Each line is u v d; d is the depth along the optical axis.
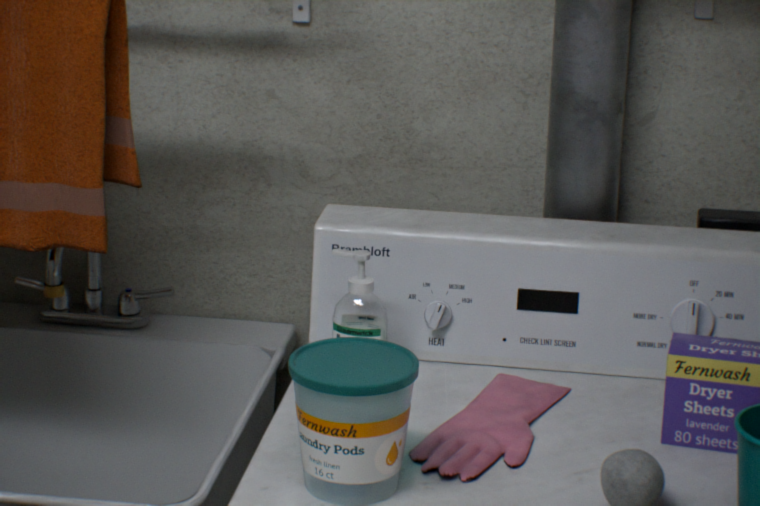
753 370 1.852
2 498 1.869
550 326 2.099
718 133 2.242
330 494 1.740
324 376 1.708
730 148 2.245
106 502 1.856
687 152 2.256
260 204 2.372
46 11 1.921
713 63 2.214
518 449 1.863
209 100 2.335
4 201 2.008
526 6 2.227
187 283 2.427
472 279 2.107
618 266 2.079
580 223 2.156
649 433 1.934
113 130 1.997
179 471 2.375
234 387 2.329
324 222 2.136
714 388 1.870
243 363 2.317
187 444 2.362
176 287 2.432
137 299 2.368
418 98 2.289
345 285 2.131
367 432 1.705
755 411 1.718
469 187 2.317
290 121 2.327
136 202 2.400
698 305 2.047
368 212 2.181
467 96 2.278
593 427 1.946
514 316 2.104
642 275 2.076
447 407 1.991
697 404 1.881
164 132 2.360
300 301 2.409
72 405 2.373
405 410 1.732
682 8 2.197
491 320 2.109
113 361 2.346
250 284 2.413
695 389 1.876
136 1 2.307
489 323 2.110
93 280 2.364
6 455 2.410
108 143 2.005
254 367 2.312
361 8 2.262
